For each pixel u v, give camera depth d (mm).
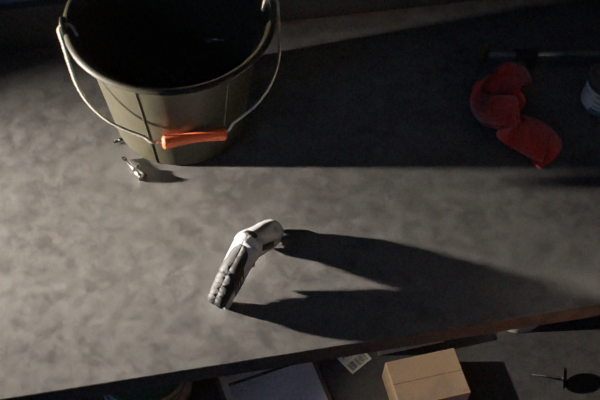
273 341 1363
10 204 1491
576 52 1707
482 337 2164
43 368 1326
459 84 1675
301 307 1397
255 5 1466
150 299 1397
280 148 1575
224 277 1353
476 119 1627
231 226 1479
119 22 1538
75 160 1547
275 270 1434
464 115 1632
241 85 1445
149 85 1613
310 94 1649
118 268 1427
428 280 1432
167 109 1397
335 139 1591
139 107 1402
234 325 1376
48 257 1435
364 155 1572
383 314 1395
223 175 1538
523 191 1538
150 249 1449
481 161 1572
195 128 1455
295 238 1470
